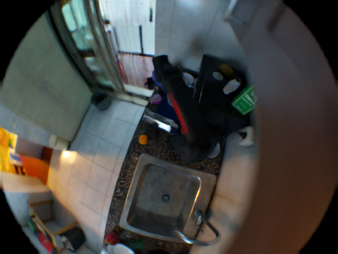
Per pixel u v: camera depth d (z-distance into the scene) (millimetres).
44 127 731
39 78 436
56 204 1025
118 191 562
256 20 60
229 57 571
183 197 742
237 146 560
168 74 287
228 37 431
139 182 630
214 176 636
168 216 689
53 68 578
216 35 454
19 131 398
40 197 721
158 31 538
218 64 570
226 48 515
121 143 1531
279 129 51
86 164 1377
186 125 250
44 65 422
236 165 511
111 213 512
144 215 674
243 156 477
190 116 251
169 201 724
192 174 631
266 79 69
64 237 534
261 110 76
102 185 1327
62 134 1100
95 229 1068
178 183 769
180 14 380
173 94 267
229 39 442
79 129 1509
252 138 418
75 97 1171
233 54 533
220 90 502
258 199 50
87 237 963
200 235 490
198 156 287
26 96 332
